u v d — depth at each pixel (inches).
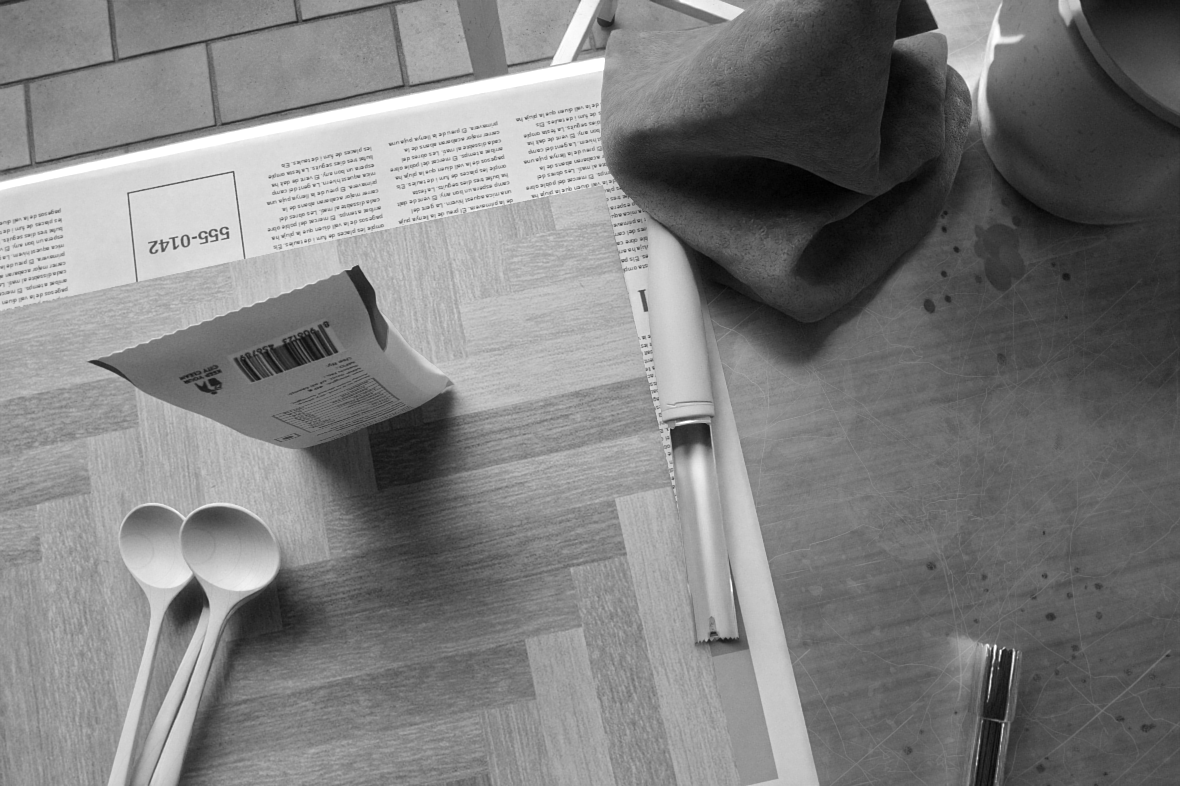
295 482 16.25
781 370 16.69
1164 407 16.57
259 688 15.59
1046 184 15.80
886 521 16.18
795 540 16.12
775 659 15.72
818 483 16.31
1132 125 13.54
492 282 16.93
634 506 16.17
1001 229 17.18
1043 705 15.59
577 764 15.36
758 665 15.71
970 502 16.25
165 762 14.52
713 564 15.90
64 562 15.98
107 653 15.69
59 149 54.70
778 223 15.54
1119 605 15.91
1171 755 15.43
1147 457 16.39
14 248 17.11
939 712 15.58
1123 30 15.54
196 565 14.91
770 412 16.55
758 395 16.61
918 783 15.36
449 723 15.49
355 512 16.15
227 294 16.89
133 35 56.13
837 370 16.69
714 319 16.87
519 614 15.83
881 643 15.79
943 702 15.61
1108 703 15.59
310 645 15.72
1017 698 15.62
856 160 14.25
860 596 15.94
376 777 15.32
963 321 16.87
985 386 16.64
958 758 15.43
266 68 55.64
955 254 17.11
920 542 16.12
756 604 15.90
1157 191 14.51
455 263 17.00
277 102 55.21
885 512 16.21
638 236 17.14
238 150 17.47
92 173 17.39
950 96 16.81
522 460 16.32
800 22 12.45
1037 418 16.53
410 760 15.37
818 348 16.77
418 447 16.36
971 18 18.03
